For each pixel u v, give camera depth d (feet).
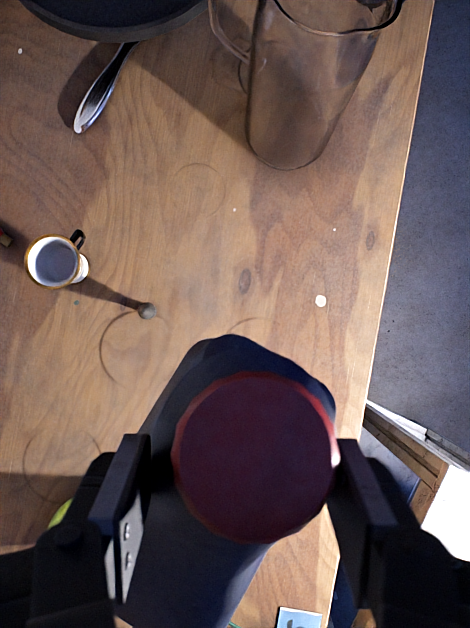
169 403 0.446
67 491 1.830
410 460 2.299
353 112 1.831
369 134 1.831
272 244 1.831
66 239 1.617
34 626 0.215
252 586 1.828
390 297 4.649
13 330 1.832
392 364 4.647
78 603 0.246
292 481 0.346
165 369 1.831
